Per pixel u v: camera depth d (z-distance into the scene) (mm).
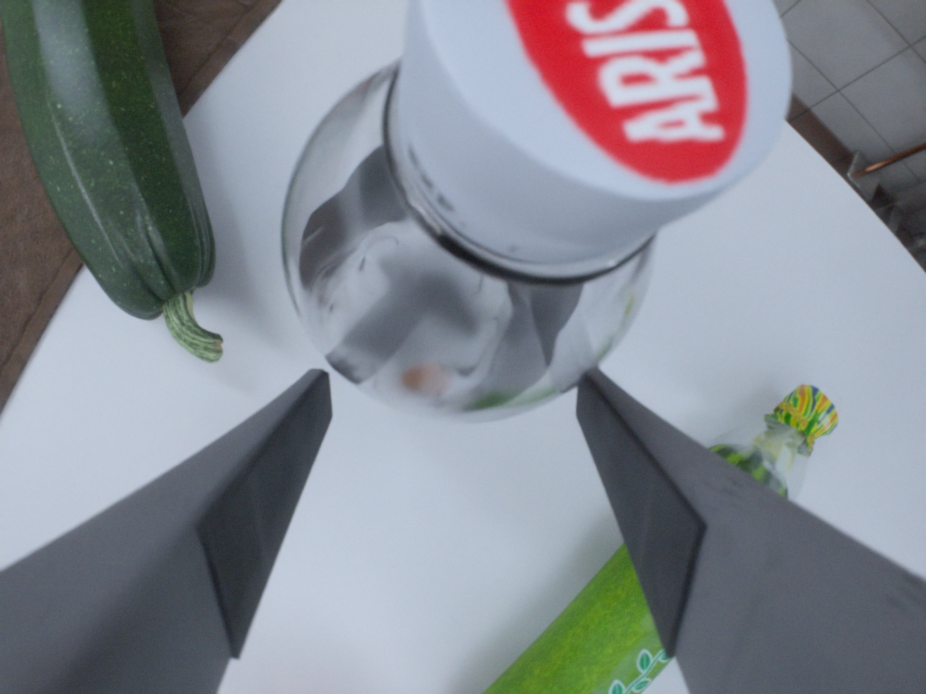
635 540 82
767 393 280
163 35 242
